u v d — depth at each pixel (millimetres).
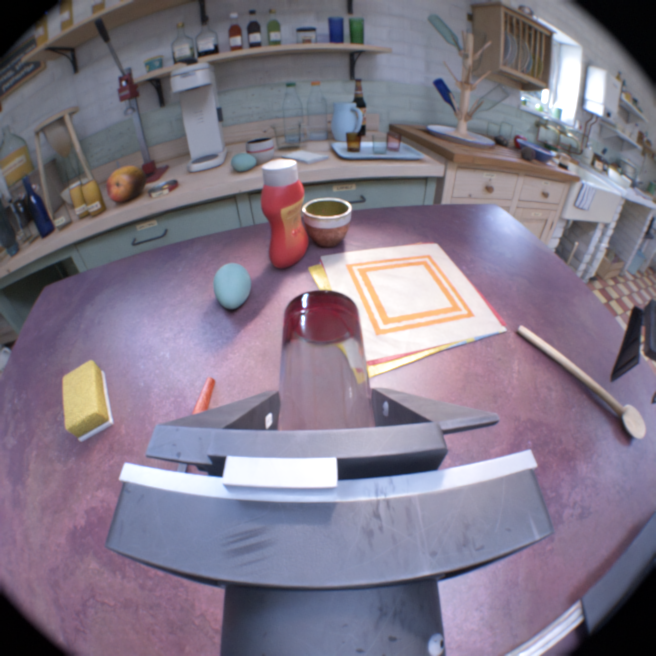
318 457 56
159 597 176
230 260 545
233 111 1057
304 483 51
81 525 215
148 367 380
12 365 381
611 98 806
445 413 75
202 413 88
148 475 55
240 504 51
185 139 1074
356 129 989
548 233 1236
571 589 135
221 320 437
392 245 557
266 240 586
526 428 290
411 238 574
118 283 527
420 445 57
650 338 172
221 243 592
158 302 475
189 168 868
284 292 473
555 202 1085
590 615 87
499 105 1153
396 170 829
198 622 163
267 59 901
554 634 94
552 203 1096
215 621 167
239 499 52
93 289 523
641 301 1579
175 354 395
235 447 58
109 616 142
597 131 1210
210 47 713
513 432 290
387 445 57
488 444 285
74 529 209
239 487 52
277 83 1001
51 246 698
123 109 878
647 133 1021
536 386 328
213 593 189
